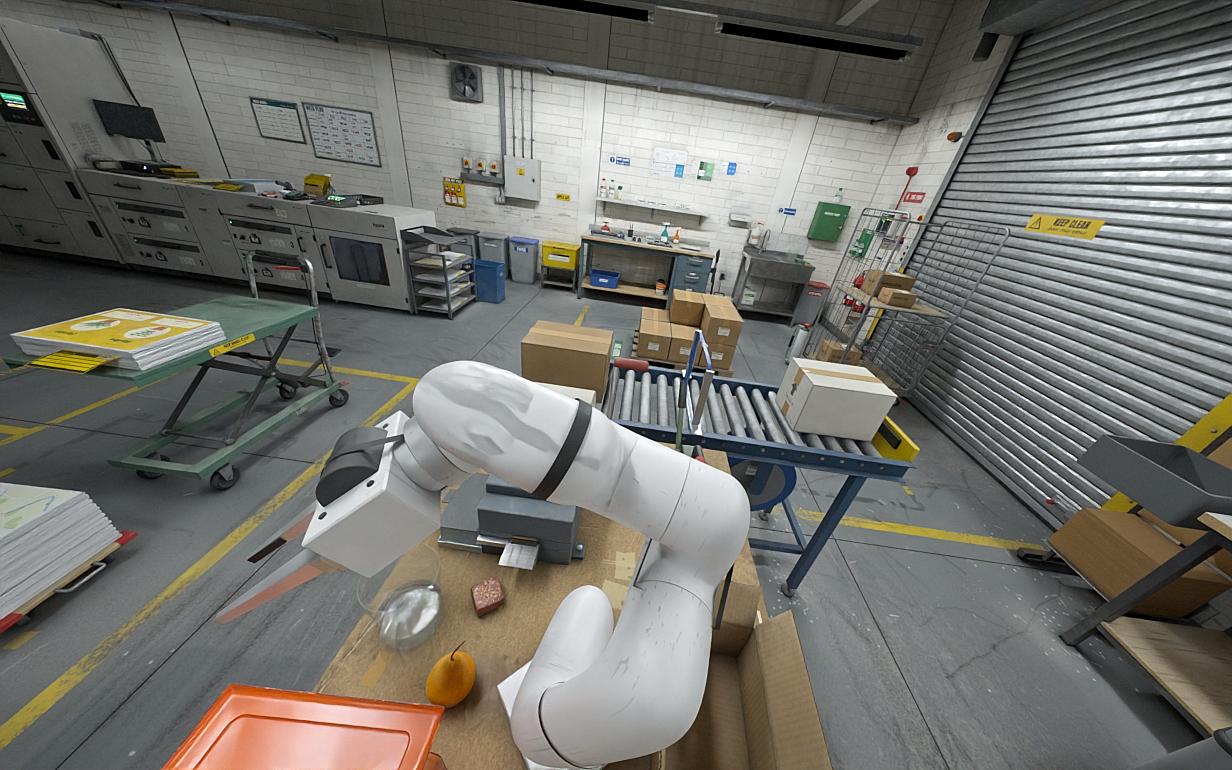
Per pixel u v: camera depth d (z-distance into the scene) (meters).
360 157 5.035
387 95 4.664
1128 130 2.258
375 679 0.591
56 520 1.265
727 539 0.284
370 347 3.219
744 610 0.630
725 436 1.309
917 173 4.102
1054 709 1.455
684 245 4.964
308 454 2.080
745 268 5.185
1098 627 1.597
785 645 0.567
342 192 5.280
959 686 1.482
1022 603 1.854
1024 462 2.559
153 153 3.782
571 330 1.448
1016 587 1.933
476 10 4.209
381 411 2.488
